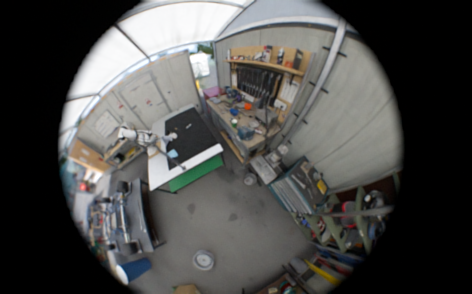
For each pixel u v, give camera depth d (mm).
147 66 872
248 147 960
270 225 1104
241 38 704
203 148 1187
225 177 1644
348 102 275
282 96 845
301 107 746
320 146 725
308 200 629
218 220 1209
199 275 542
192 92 2081
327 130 585
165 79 1380
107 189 1155
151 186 868
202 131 1375
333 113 449
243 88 1366
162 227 1027
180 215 1218
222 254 849
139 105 1372
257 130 1054
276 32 357
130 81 829
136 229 613
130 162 1837
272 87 876
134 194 959
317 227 621
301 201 669
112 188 1236
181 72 1475
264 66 774
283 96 833
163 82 1405
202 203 1372
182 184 1348
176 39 687
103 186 1158
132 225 628
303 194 674
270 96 989
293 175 793
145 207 1087
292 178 785
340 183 531
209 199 1416
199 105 2547
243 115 1291
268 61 601
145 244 512
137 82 969
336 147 531
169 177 955
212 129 2378
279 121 1104
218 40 1024
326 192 625
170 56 1013
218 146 1198
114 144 1163
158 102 1689
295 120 907
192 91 2057
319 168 814
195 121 1541
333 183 629
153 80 1203
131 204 841
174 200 1369
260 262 714
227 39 875
